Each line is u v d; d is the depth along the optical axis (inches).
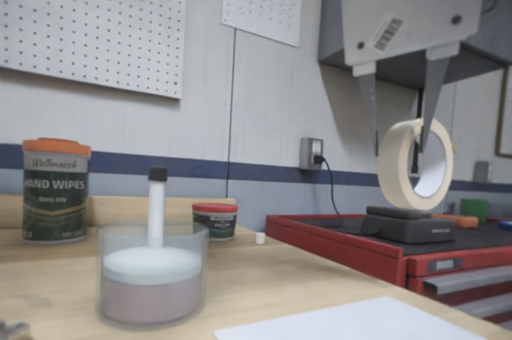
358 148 43.74
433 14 8.72
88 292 12.20
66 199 20.16
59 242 20.04
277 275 15.72
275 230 33.22
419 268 19.16
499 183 63.01
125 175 29.25
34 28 24.47
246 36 34.37
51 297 11.56
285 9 36.42
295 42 37.38
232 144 34.36
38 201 19.45
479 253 22.38
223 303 11.81
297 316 10.90
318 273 16.41
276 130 37.00
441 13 8.65
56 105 26.28
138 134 29.58
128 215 28.55
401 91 47.36
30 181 19.50
